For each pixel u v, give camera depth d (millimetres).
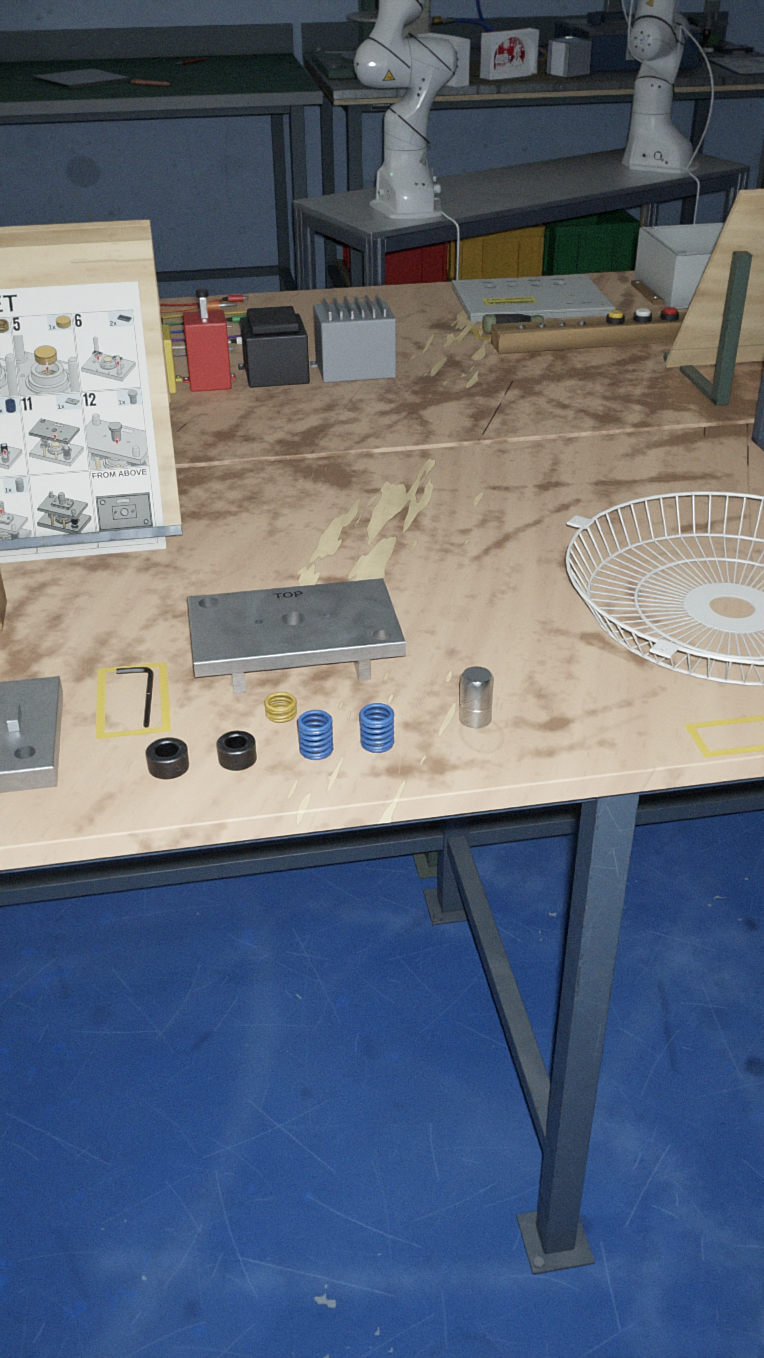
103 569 1370
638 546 1409
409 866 2130
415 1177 1638
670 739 1110
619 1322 1478
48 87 3607
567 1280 1521
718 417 1717
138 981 1920
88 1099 1741
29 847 1000
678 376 1846
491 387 1813
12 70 3867
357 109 3635
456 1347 1455
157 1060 1796
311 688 1178
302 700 1162
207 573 1362
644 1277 1524
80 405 1386
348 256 4321
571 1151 1428
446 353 1931
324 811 1035
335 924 2018
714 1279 1521
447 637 1252
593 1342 1459
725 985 1908
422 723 1131
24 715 1107
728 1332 1468
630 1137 1687
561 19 4221
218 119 4221
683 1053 1802
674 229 2204
